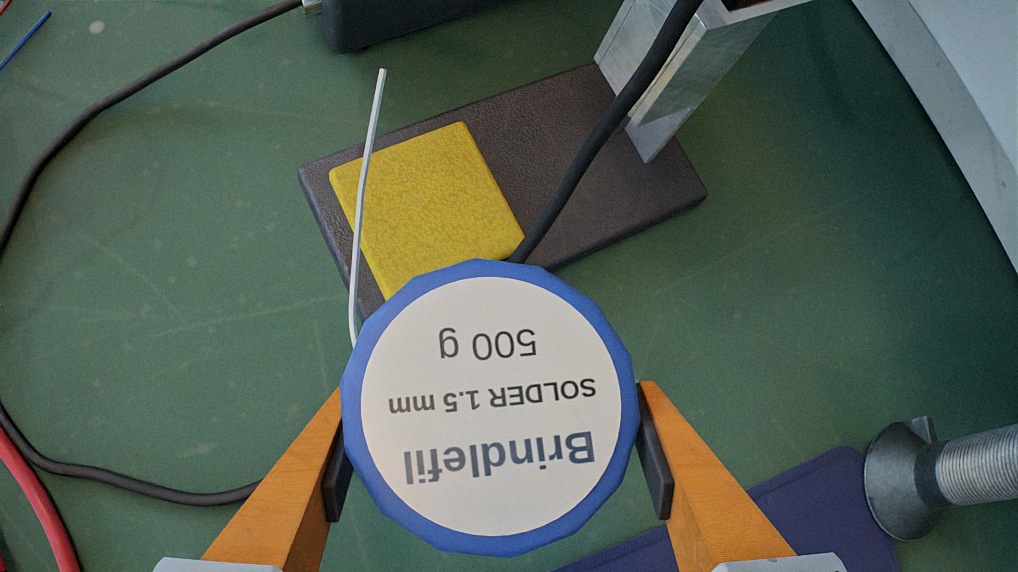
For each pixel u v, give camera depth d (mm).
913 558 293
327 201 277
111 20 297
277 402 264
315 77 307
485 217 278
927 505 277
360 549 255
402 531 259
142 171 280
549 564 266
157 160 282
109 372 255
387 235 269
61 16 293
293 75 305
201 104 293
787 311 317
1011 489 233
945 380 324
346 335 277
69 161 275
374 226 269
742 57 356
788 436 299
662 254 313
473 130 297
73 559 227
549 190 296
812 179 342
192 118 291
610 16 347
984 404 325
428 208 275
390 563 255
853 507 292
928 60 351
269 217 285
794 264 325
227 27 280
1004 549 304
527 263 285
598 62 256
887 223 344
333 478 109
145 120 286
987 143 337
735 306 312
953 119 352
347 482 118
